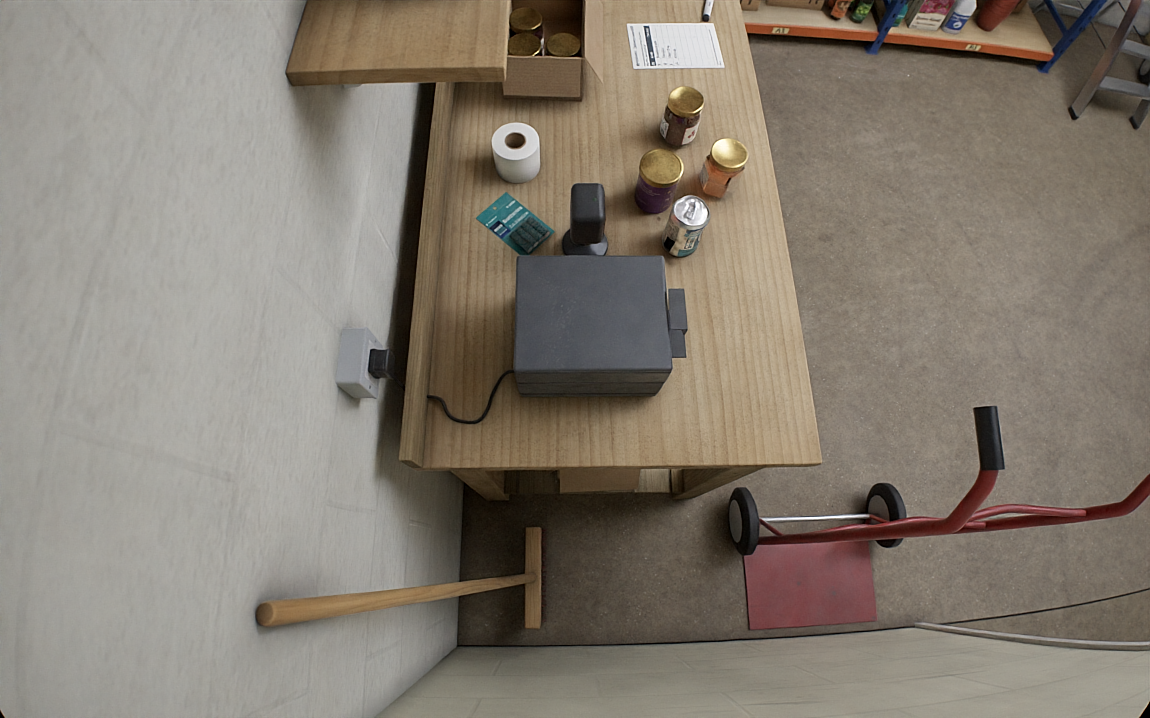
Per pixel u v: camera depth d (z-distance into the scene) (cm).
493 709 95.6
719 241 113.9
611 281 92.2
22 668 26.0
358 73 61.4
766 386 103.3
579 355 87.5
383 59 61.5
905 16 248.8
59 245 31.3
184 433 44.1
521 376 89.0
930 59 257.1
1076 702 70.6
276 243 60.3
